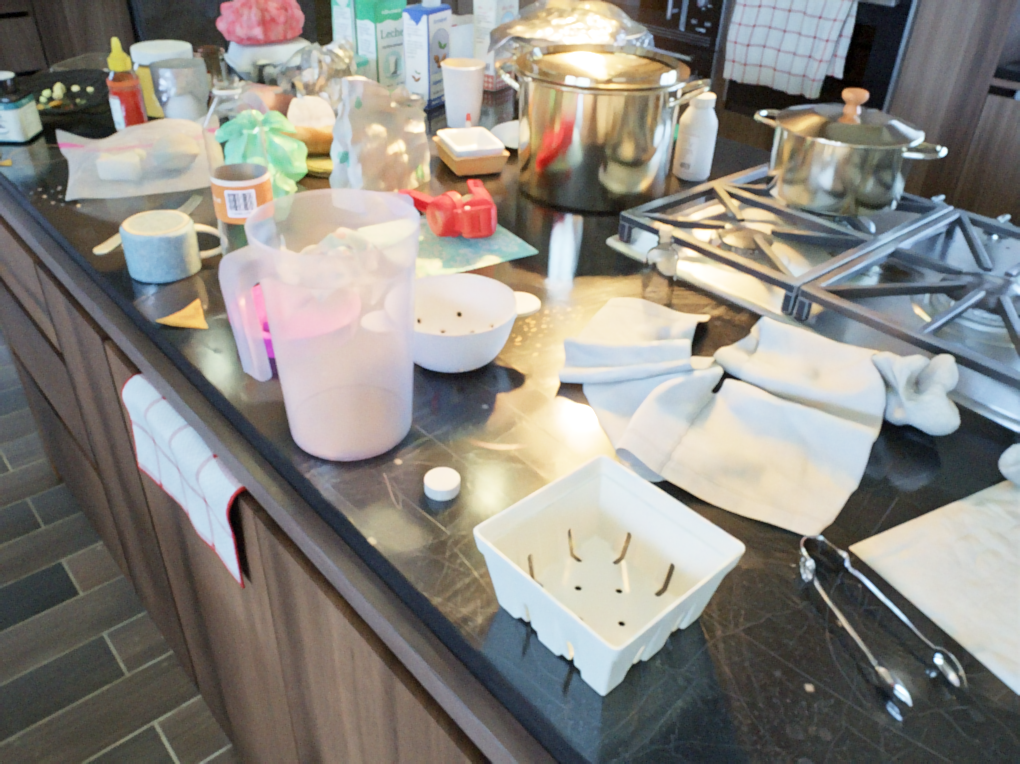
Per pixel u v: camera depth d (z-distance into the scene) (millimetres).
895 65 2471
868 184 1152
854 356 908
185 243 1039
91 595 1790
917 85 2463
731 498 733
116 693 1591
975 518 725
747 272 1042
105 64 3907
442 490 716
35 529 1950
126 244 1023
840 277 1022
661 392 801
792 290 1001
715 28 2882
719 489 739
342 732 853
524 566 629
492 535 602
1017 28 2271
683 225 1158
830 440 781
